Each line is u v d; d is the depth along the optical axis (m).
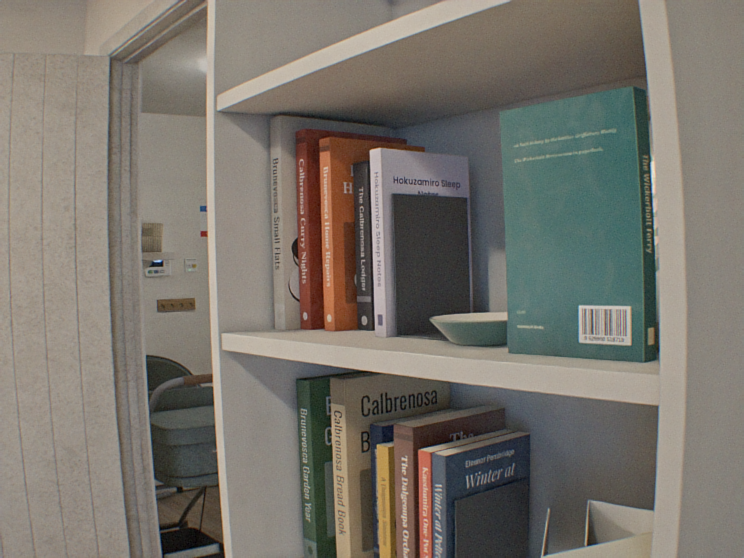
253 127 0.939
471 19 0.585
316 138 0.931
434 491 0.744
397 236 0.799
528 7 0.553
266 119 0.951
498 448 0.779
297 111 0.933
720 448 0.472
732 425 0.483
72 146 2.056
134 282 2.209
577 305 0.560
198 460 2.539
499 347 0.663
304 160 0.925
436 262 0.833
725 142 0.477
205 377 2.445
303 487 0.967
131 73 2.181
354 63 0.716
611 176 0.532
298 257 0.941
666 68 0.437
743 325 0.491
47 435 2.017
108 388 2.111
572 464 0.854
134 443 2.186
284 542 0.962
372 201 0.806
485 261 0.957
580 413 0.845
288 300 0.935
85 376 2.077
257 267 0.943
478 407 0.886
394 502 0.868
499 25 0.600
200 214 4.796
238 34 0.924
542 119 0.578
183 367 3.207
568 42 0.645
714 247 0.461
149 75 3.675
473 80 0.793
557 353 0.576
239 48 0.925
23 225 1.988
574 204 0.559
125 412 2.184
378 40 0.662
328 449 0.963
